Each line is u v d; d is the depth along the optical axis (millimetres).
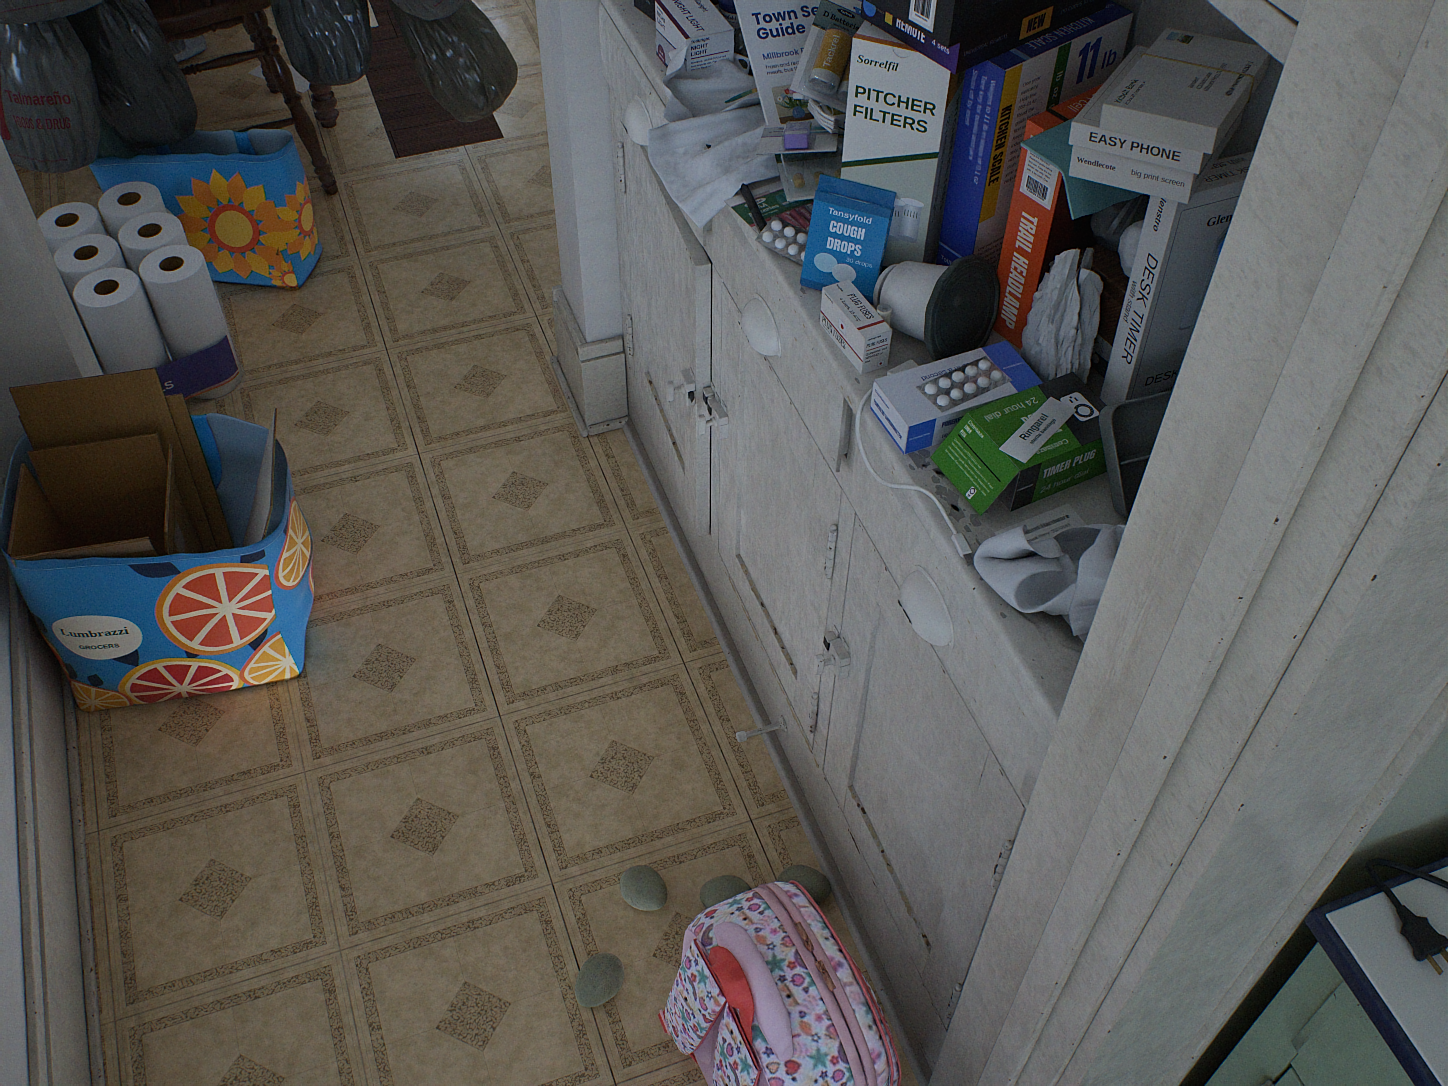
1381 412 651
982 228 1362
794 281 1449
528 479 2495
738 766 2108
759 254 1502
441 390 2644
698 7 1677
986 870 1410
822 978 1456
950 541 1216
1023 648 1141
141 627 2004
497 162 3140
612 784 2085
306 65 2600
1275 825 917
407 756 2112
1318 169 649
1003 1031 1345
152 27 2532
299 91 3328
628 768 2104
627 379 2511
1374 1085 1044
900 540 1347
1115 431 1224
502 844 2017
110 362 2463
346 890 1966
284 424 2580
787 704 2012
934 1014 1711
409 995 1866
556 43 2044
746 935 1452
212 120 3244
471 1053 1815
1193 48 1156
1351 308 635
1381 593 711
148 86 2569
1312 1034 1109
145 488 2105
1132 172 1118
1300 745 827
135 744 2119
